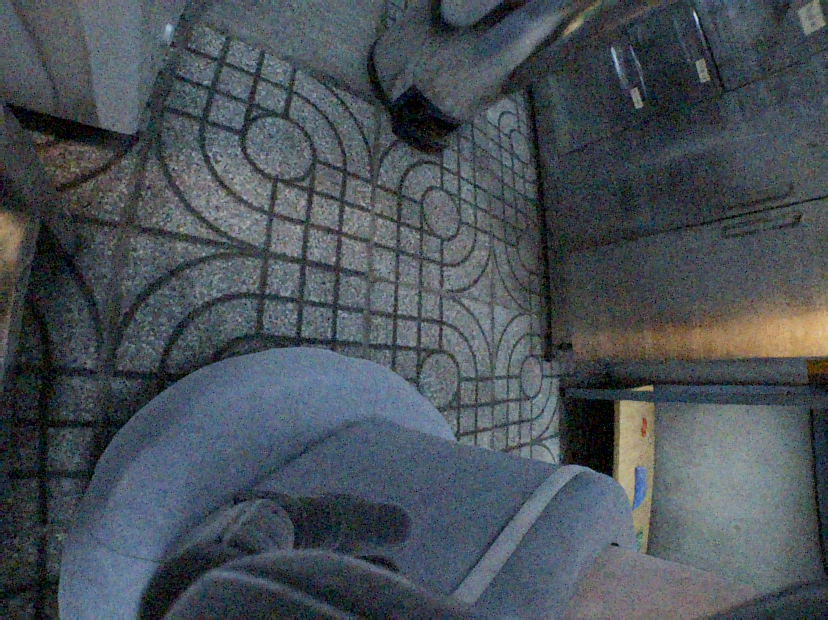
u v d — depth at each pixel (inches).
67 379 13.35
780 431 34.45
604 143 35.56
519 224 39.83
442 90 24.62
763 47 22.51
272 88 21.27
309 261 22.17
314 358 15.76
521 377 36.94
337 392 14.81
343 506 3.65
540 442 38.66
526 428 36.86
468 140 35.04
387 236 26.58
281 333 20.55
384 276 26.03
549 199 43.32
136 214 15.88
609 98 35.02
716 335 25.69
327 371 15.14
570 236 38.51
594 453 49.36
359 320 24.24
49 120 13.06
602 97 35.74
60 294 13.43
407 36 22.93
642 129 31.96
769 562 32.76
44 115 12.91
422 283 28.52
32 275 12.65
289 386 13.76
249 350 19.23
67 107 11.11
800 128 20.66
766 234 22.71
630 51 32.65
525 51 19.95
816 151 19.91
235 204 19.34
